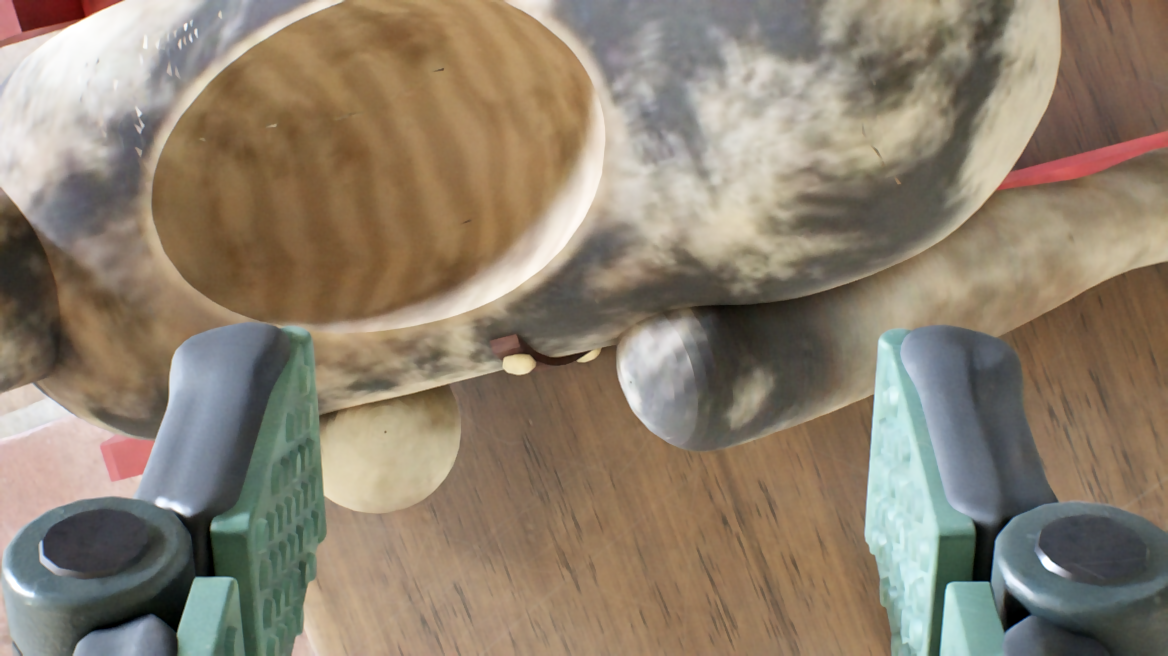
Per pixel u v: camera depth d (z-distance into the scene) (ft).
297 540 0.689
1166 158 0.959
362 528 1.432
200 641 0.579
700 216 0.808
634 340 0.852
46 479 4.787
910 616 0.658
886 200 0.794
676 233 0.814
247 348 0.696
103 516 0.619
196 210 0.903
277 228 0.922
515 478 1.403
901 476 0.671
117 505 0.627
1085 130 1.287
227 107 0.895
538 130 0.900
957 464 0.642
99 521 0.617
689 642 1.396
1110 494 1.321
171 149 0.884
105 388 0.911
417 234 0.921
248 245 0.913
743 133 0.792
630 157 0.809
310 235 0.924
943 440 0.653
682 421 0.846
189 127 0.886
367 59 0.906
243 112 0.903
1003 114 0.794
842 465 1.354
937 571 0.624
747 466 1.368
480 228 0.909
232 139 0.907
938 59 0.775
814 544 1.367
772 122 0.787
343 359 0.888
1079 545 0.605
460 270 0.897
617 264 0.828
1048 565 0.597
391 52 0.903
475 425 1.403
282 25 0.863
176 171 0.891
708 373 0.835
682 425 0.848
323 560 1.443
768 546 1.374
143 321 0.891
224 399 0.675
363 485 0.930
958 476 0.637
